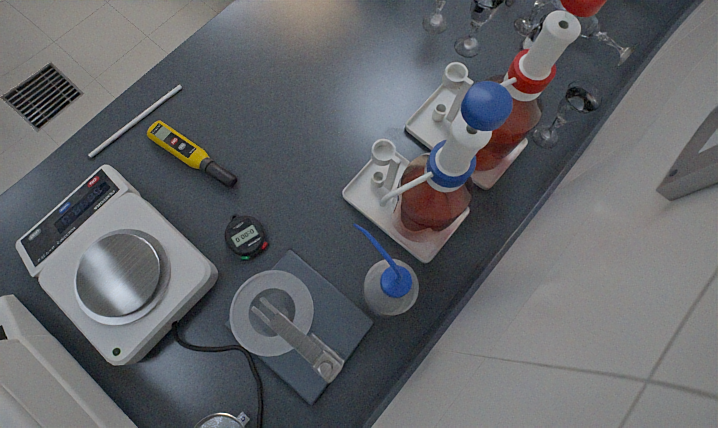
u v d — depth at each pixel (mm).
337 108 761
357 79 780
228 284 661
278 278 452
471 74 787
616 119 612
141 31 1885
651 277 212
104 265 593
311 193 710
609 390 175
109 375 617
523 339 307
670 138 340
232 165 723
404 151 736
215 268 650
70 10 1917
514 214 703
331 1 834
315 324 633
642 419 149
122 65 1829
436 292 662
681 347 159
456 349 455
